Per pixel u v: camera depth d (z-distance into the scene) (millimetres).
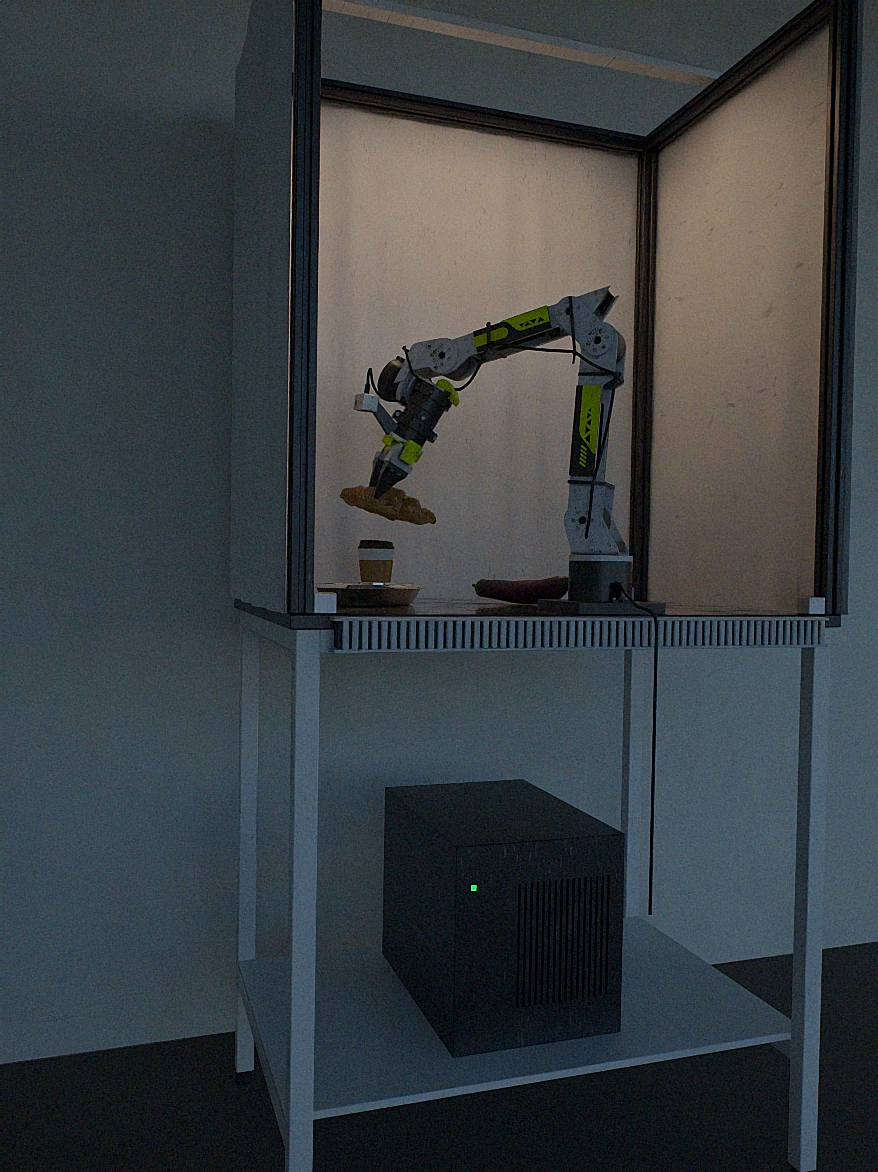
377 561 1711
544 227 1955
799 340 1585
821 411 1477
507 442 1940
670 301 1954
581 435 1406
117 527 1853
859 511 2435
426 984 1538
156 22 1850
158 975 1903
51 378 1807
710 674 2304
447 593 1915
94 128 1819
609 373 1387
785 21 2320
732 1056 1895
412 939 1612
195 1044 1905
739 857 2346
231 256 1909
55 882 1835
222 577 1921
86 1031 1861
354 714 2018
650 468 2013
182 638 1899
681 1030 1516
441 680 2080
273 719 1963
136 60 1840
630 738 1997
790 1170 1537
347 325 1830
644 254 1988
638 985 1677
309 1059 1237
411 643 1223
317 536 1824
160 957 1903
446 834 1476
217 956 1939
